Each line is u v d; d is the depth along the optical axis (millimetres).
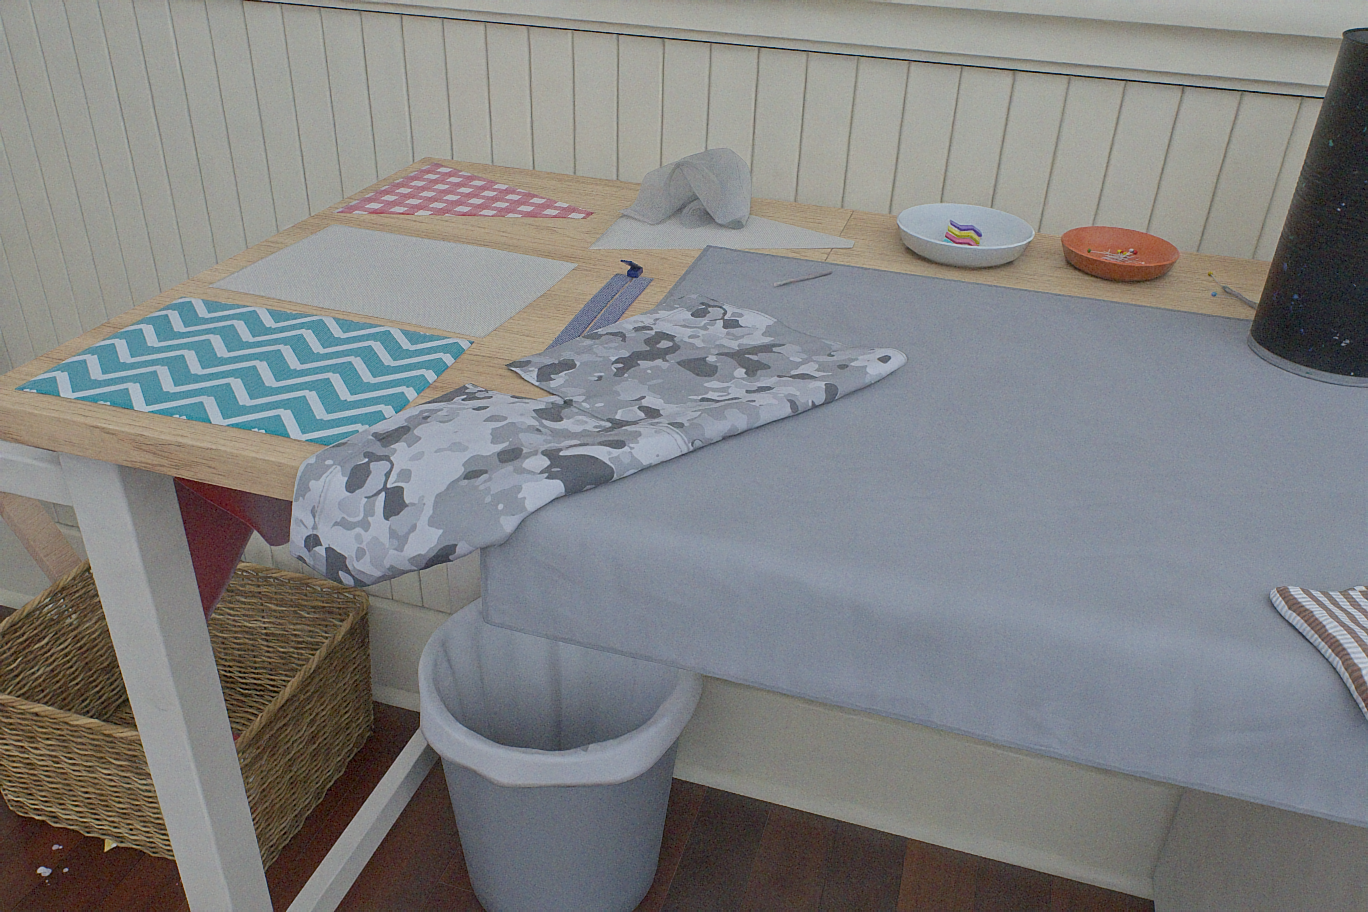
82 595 1467
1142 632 484
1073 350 742
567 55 1023
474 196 986
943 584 507
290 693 1201
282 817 1260
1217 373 718
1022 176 956
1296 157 887
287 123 1144
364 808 1137
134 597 730
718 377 679
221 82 1144
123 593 731
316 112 1128
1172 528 558
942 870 1290
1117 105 907
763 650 535
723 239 910
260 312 750
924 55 925
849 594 513
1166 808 1213
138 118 1195
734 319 762
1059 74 913
